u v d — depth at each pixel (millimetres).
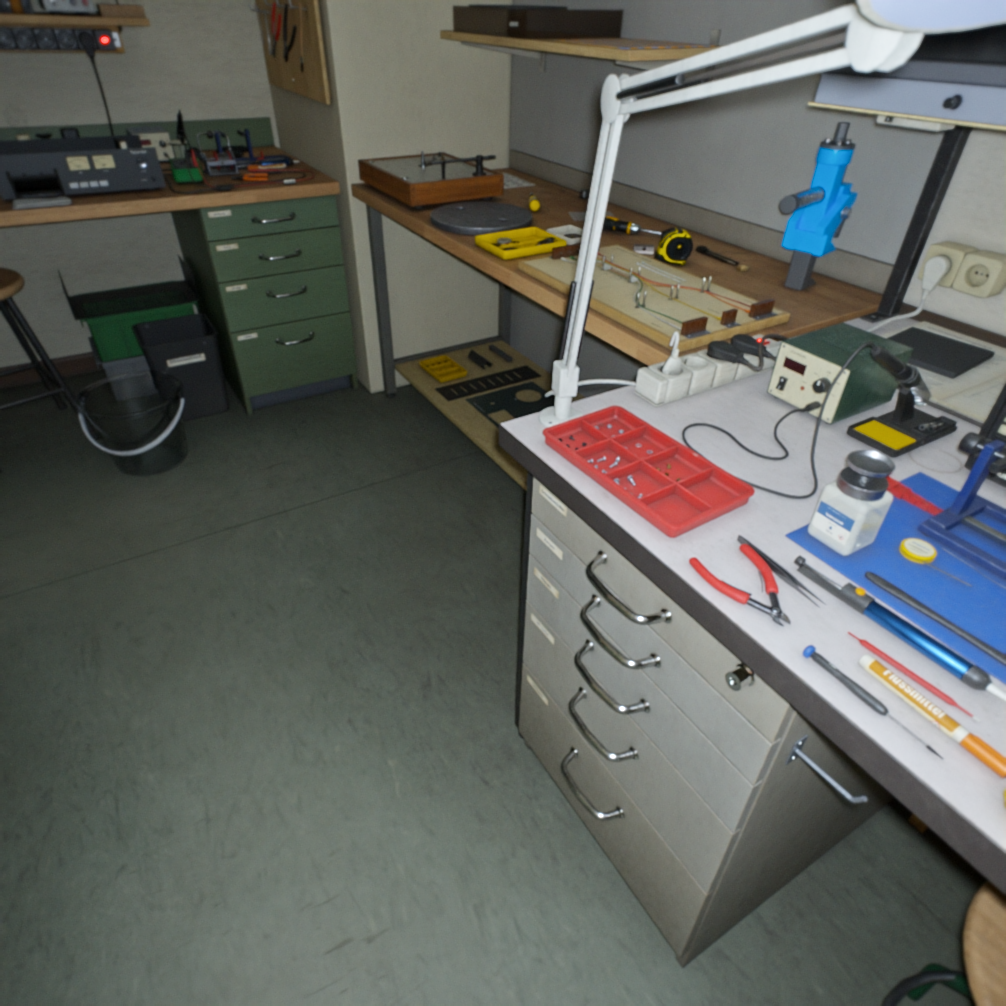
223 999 1103
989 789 555
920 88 876
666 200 1932
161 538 2013
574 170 2231
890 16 354
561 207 2073
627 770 1061
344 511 2133
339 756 1447
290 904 1215
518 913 1208
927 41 892
